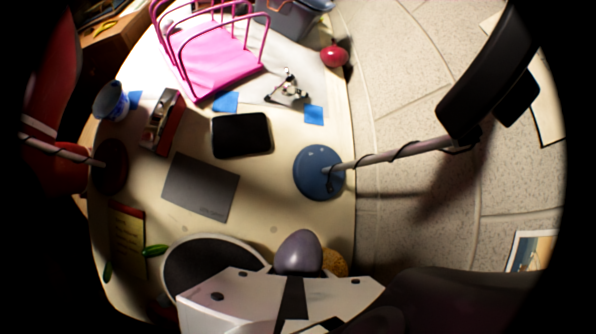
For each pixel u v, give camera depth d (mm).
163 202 214
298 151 313
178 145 238
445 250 136
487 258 64
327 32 428
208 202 241
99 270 108
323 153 311
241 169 272
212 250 196
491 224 75
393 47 236
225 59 271
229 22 142
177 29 252
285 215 285
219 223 244
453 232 132
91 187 145
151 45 223
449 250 129
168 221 212
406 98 231
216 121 257
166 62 239
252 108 295
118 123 190
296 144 314
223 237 206
